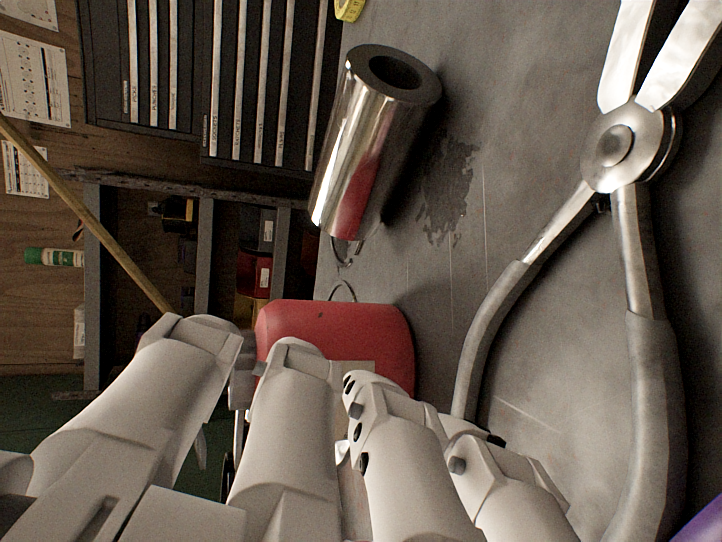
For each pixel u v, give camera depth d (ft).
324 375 0.284
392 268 0.981
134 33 5.083
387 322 0.860
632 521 0.388
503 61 0.646
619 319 0.442
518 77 0.612
